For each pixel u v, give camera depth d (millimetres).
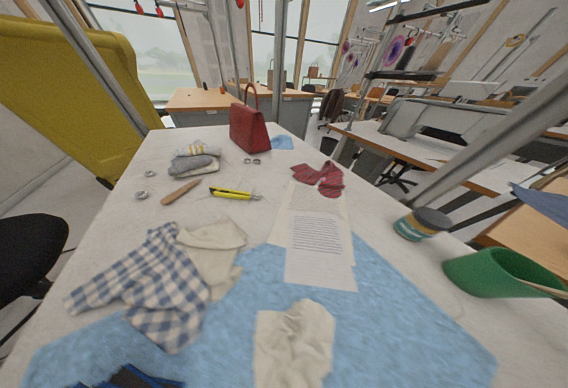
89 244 317
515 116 265
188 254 289
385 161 1063
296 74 5922
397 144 857
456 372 198
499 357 214
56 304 237
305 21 4759
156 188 473
